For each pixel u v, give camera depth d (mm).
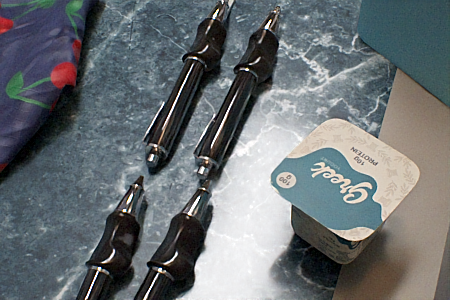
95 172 475
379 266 431
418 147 478
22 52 501
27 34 517
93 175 473
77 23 512
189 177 470
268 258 435
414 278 426
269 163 473
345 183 400
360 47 526
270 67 500
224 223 450
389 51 512
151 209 457
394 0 478
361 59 520
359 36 533
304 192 398
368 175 403
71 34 503
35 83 478
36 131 479
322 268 430
